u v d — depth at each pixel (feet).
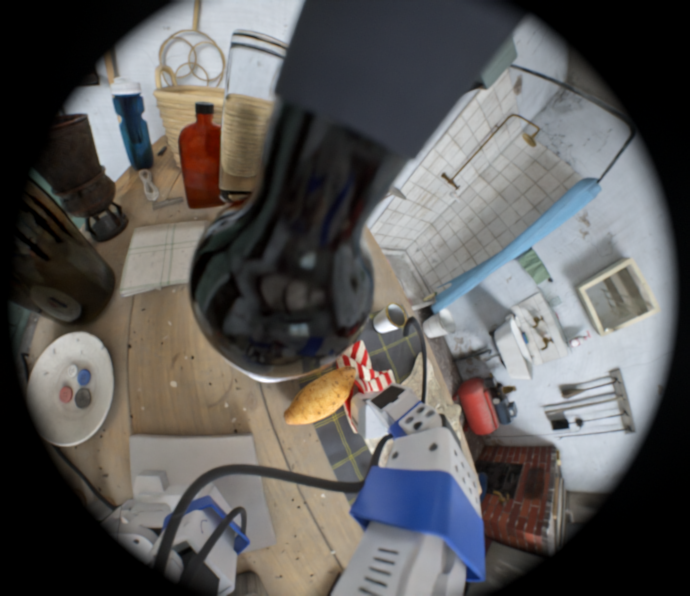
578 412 1.789
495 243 3.936
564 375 2.320
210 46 0.599
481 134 2.522
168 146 1.069
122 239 0.565
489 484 2.394
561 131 1.565
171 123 0.618
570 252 2.227
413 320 0.349
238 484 0.363
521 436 3.003
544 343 2.761
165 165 0.945
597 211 1.493
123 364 0.384
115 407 0.292
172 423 0.399
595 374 1.632
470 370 4.892
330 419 0.703
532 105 1.662
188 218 0.859
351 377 0.695
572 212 1.789
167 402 0.428
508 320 3.342
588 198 1.394
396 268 6.260
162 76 0.572
